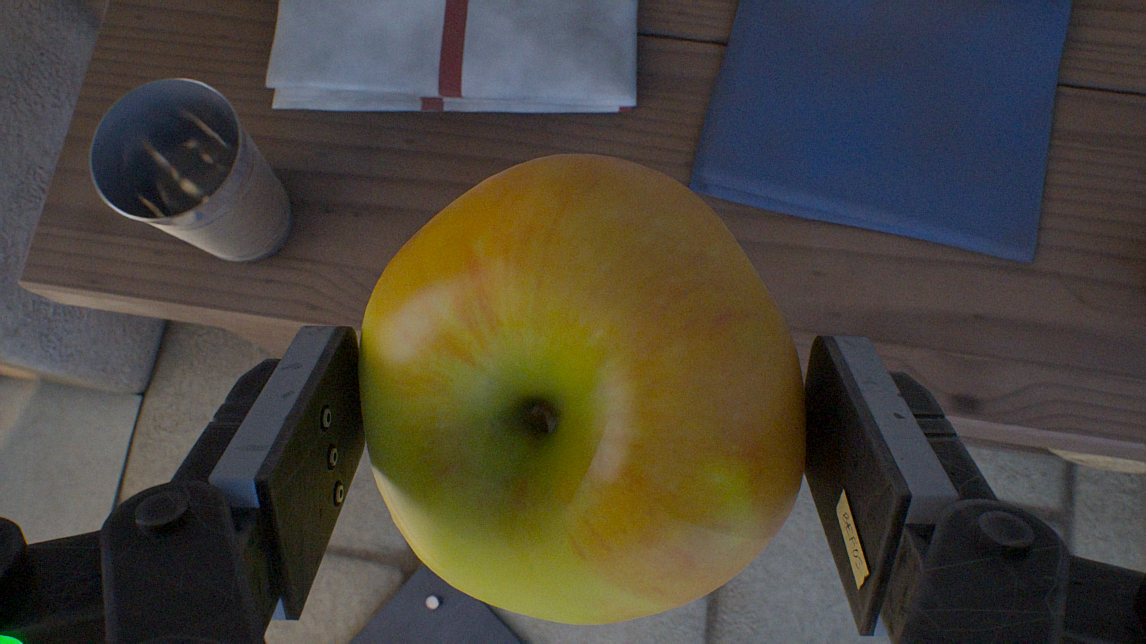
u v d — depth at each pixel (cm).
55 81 105.7
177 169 46.4
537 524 10.6
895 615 9.2
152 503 8.3
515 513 10.8
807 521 123.8
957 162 48.8
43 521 128.3
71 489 129.3
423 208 50.1
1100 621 7.8
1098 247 47.8
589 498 10.2
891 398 10.4
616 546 10.1
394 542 125.6
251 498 9.1
